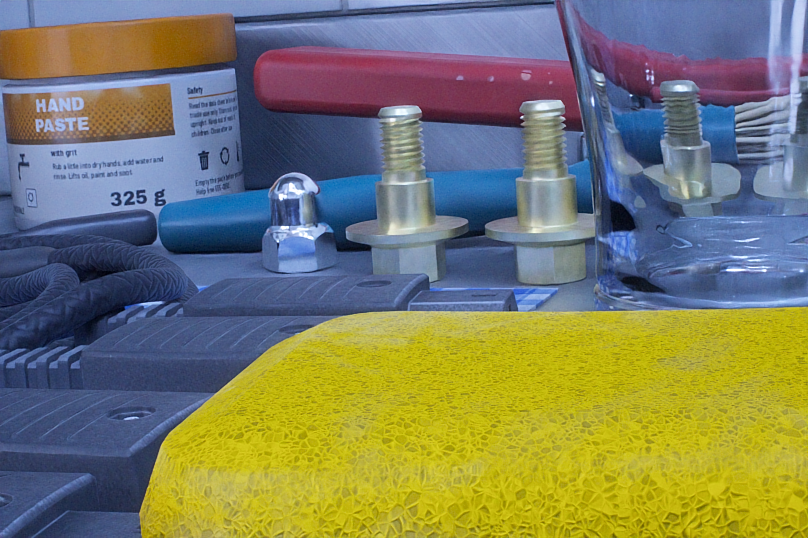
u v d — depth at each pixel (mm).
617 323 169
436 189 465
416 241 406
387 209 415
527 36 601
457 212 463
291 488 131
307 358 162
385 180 416
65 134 541
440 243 421
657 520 127
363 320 179
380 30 620
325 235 448
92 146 540
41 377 280
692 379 143
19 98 550
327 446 134
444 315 179
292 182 445
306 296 302
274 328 272
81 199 544
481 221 463
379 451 133
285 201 444
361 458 132
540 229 399
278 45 636
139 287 324
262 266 461
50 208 550
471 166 618
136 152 542
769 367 145
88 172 542
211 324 280
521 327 170
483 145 615
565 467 129
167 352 262
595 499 128
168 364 262
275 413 141
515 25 602
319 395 146
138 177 544
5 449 211
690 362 149
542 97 501
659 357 152
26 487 189
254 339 265
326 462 132
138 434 211
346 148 635
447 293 308
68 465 208
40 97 543
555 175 402
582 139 556
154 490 140
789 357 149
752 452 127
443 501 130
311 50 539
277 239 444
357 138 632
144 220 505
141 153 543
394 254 414
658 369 148
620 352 155
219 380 260
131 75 541
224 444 137
